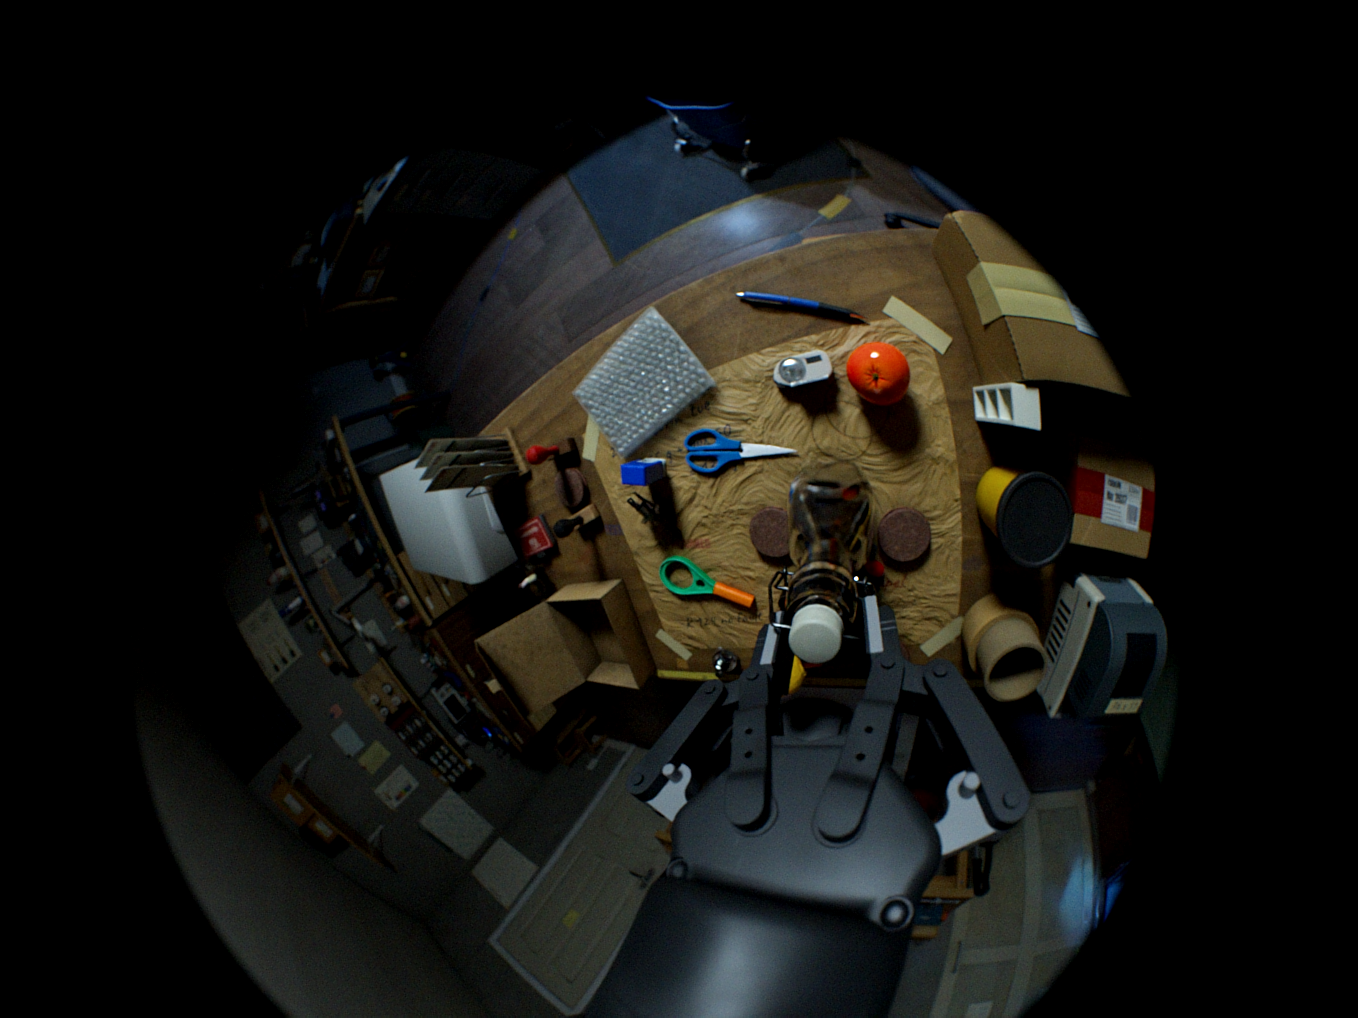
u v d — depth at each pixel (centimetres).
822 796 7.2
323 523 136.9
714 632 53.9
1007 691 24.5
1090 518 11.9
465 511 72.9
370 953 77.1
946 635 33.4
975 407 18.1
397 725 162.5
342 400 128.3
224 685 79.9
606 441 42.7
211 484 59.2
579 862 198.3
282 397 88.4
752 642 51.2
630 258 74.4
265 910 35.9
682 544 47.2
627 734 279.9
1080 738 71.7
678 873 8.3
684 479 41.0
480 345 123.4
